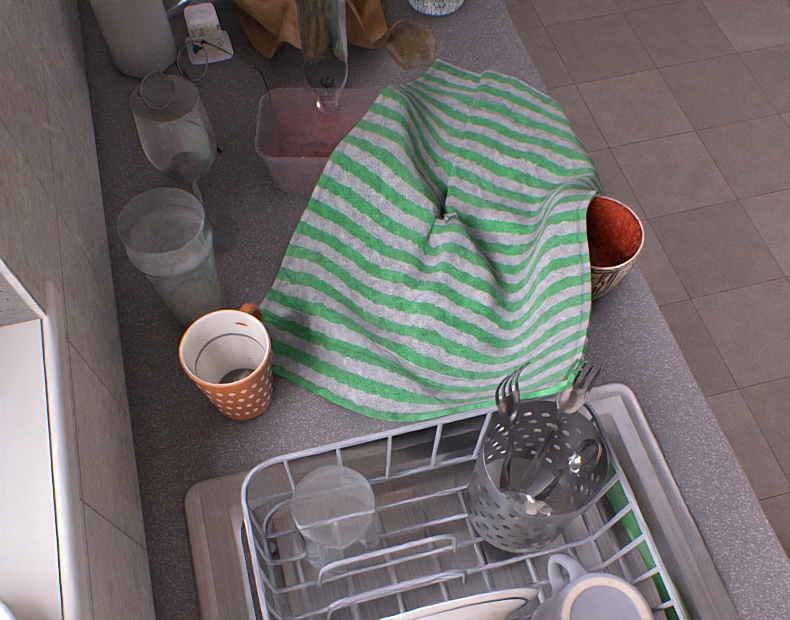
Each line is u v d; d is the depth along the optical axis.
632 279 0.787
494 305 0.740
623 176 2.055
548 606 0.557
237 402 0.657
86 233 0.715
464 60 0.935
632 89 2.207
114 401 0.666
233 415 0.694
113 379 0.682
